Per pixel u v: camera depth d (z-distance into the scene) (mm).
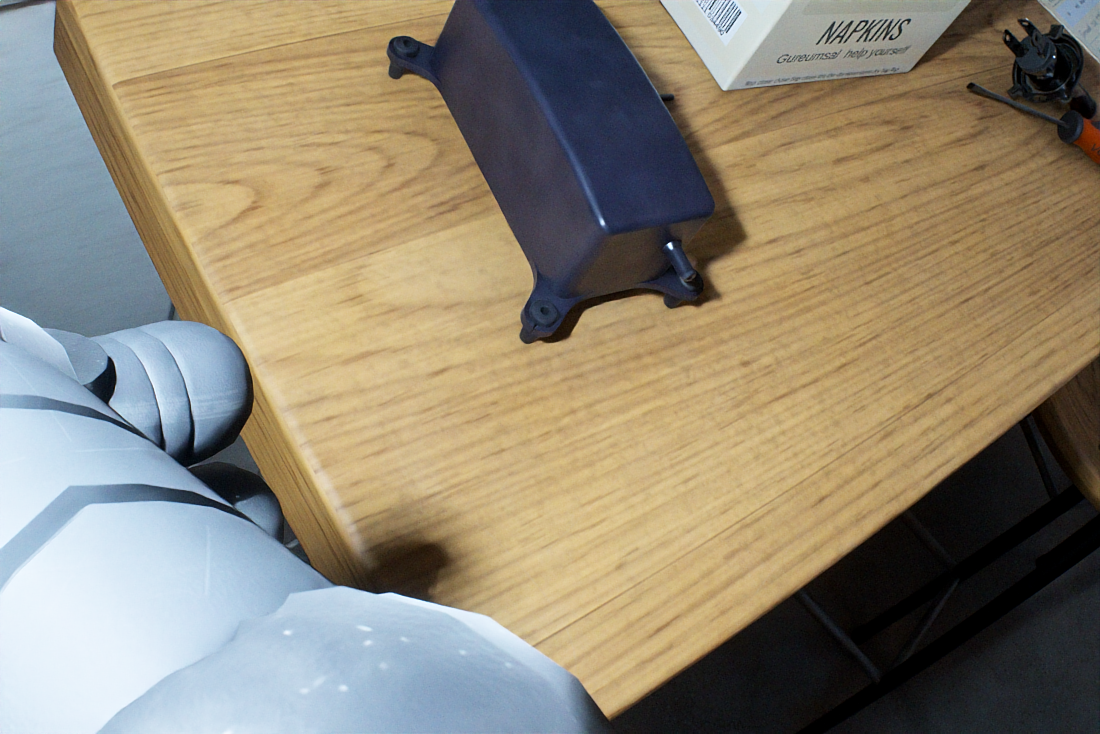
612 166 313
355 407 303
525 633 287
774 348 376
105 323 575
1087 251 494
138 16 344
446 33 351
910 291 421
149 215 330
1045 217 493
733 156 421
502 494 306
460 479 304
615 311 356
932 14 461
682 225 322
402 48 359
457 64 349
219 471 161
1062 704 1673
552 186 319
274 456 306
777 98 452
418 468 301
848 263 415
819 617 1242
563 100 318
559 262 324
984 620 1089
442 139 367
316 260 322
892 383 390
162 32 345
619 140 319
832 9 417
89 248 507
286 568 55
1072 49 520
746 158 423
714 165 413
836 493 353
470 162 366
